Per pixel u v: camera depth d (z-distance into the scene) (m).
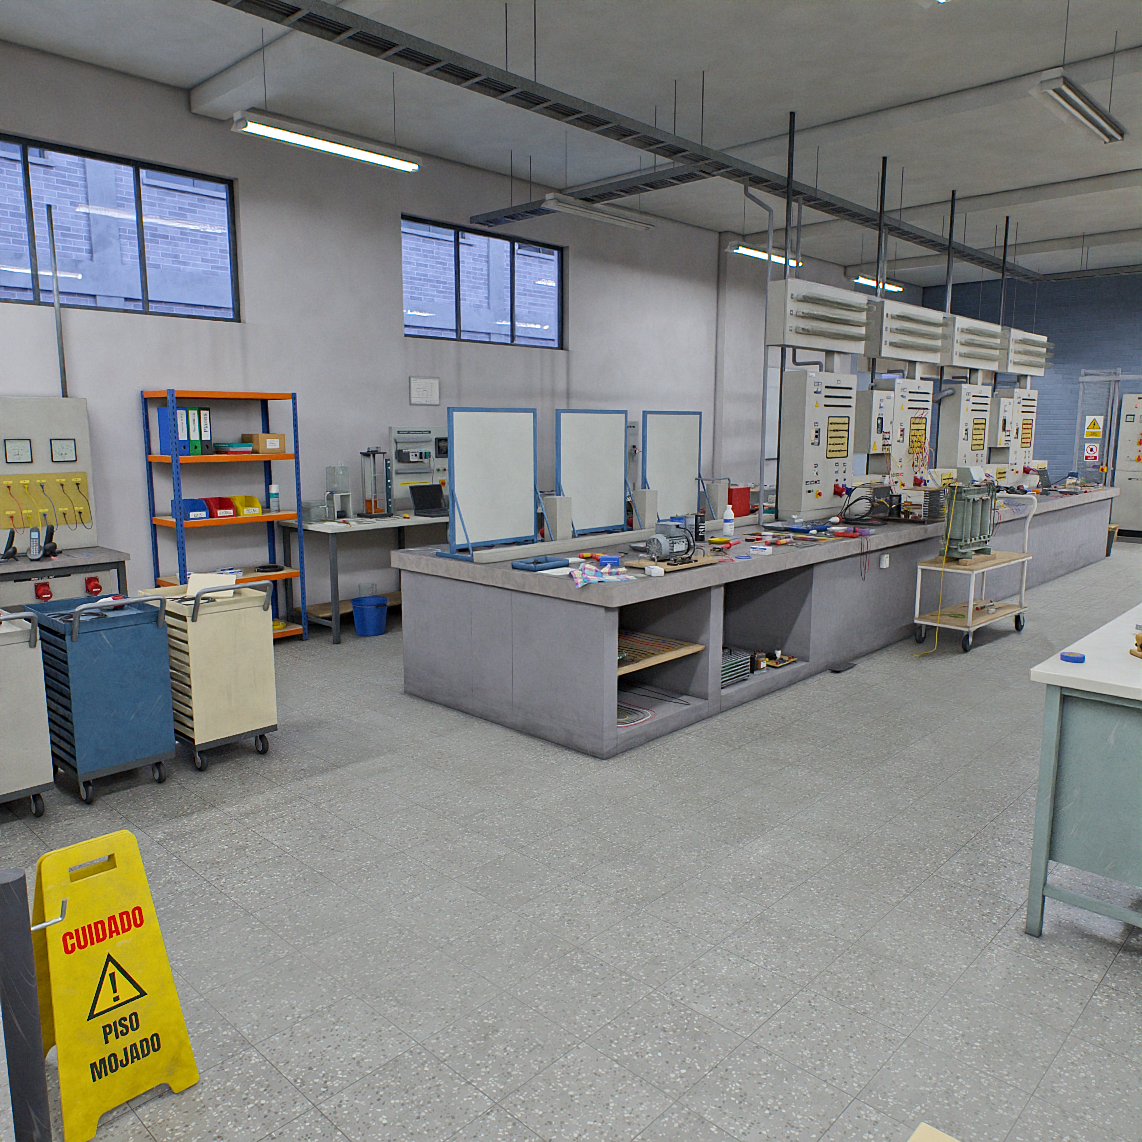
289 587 6.933
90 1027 2.039
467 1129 2.038
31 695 3.535
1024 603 8.039
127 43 5.318
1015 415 9.977
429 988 2.547
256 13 3.840
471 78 4.565
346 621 7.294
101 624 3.695
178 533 5.889
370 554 7.519
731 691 5.043
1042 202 8.539
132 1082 2.080
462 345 7.980
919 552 6.724
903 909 2.963
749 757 4.316
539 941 2.779
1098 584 8.997
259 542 6.788
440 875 3.185
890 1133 2.026
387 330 7.401
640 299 9.652
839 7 4.856
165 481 6.234
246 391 6.586
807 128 6.839
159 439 6.077
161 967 2.162
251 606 4.165
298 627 6.629
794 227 10.228
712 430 10.874
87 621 3.655
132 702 3.820
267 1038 2.339
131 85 5.804
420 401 7.710
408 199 7.410
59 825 3.582
